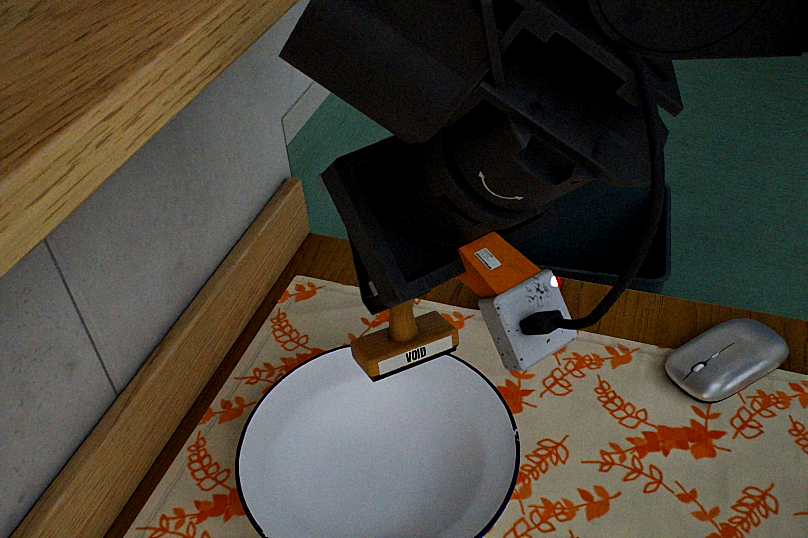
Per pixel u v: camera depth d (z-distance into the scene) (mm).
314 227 875
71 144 229
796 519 545
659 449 595
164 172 584
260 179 733
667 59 250
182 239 623
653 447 596
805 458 582
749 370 623
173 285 622
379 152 353
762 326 658
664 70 265
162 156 578
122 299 562
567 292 734
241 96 672
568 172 274
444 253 369
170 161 588
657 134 248
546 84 268
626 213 1571
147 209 571
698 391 615
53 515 503
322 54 258
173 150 590
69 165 230
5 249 212
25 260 464
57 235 486
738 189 1556
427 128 270
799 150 1463
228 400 653
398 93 261
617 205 1565
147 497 586
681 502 559
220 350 679
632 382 646
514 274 351
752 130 1467
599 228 1611
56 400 513
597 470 583
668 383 642
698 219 1631
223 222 681
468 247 359
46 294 486
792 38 239
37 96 244
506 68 262
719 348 635
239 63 660
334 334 706
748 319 668
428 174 318
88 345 534
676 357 638
